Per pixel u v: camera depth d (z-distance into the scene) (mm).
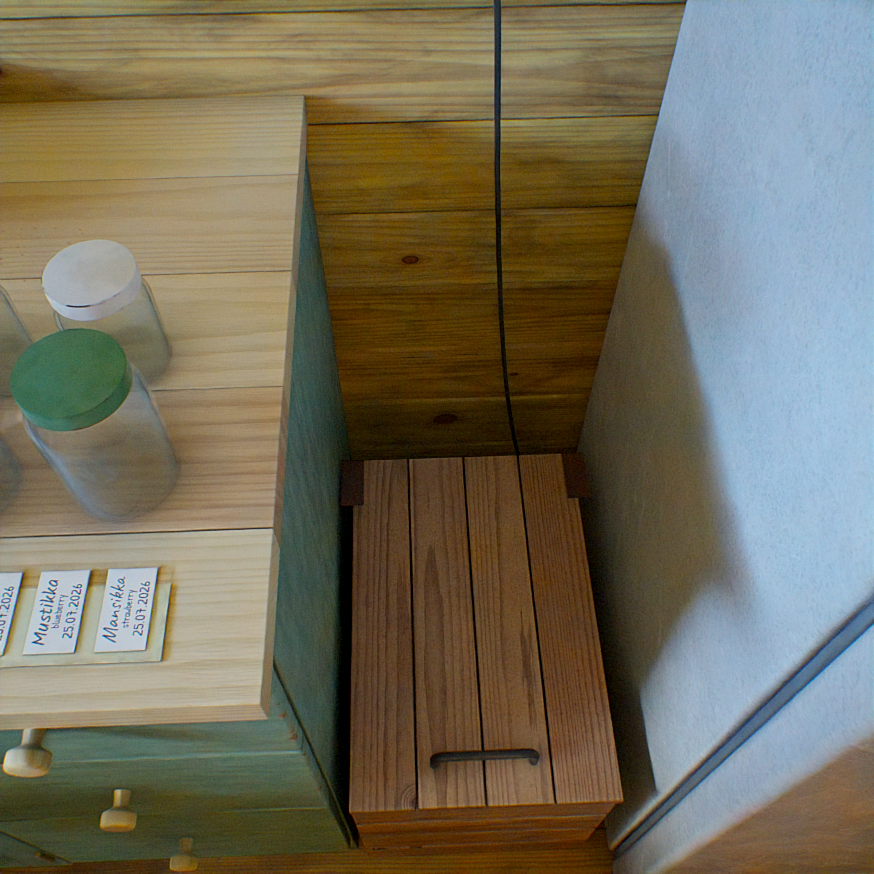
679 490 872
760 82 640
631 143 949
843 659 545
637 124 929
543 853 1313
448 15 821
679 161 837
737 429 709
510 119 924
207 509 616
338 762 1061
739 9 675
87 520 612
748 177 669
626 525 1099
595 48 854
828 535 557
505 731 1011
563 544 1145
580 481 1196
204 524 610
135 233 771
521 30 835
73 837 1052
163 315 717
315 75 866
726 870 1011
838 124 527
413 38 838
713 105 739
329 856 1311
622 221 1041
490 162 962
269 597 582
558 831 1146
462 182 984
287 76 866
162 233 770
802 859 960
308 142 931
